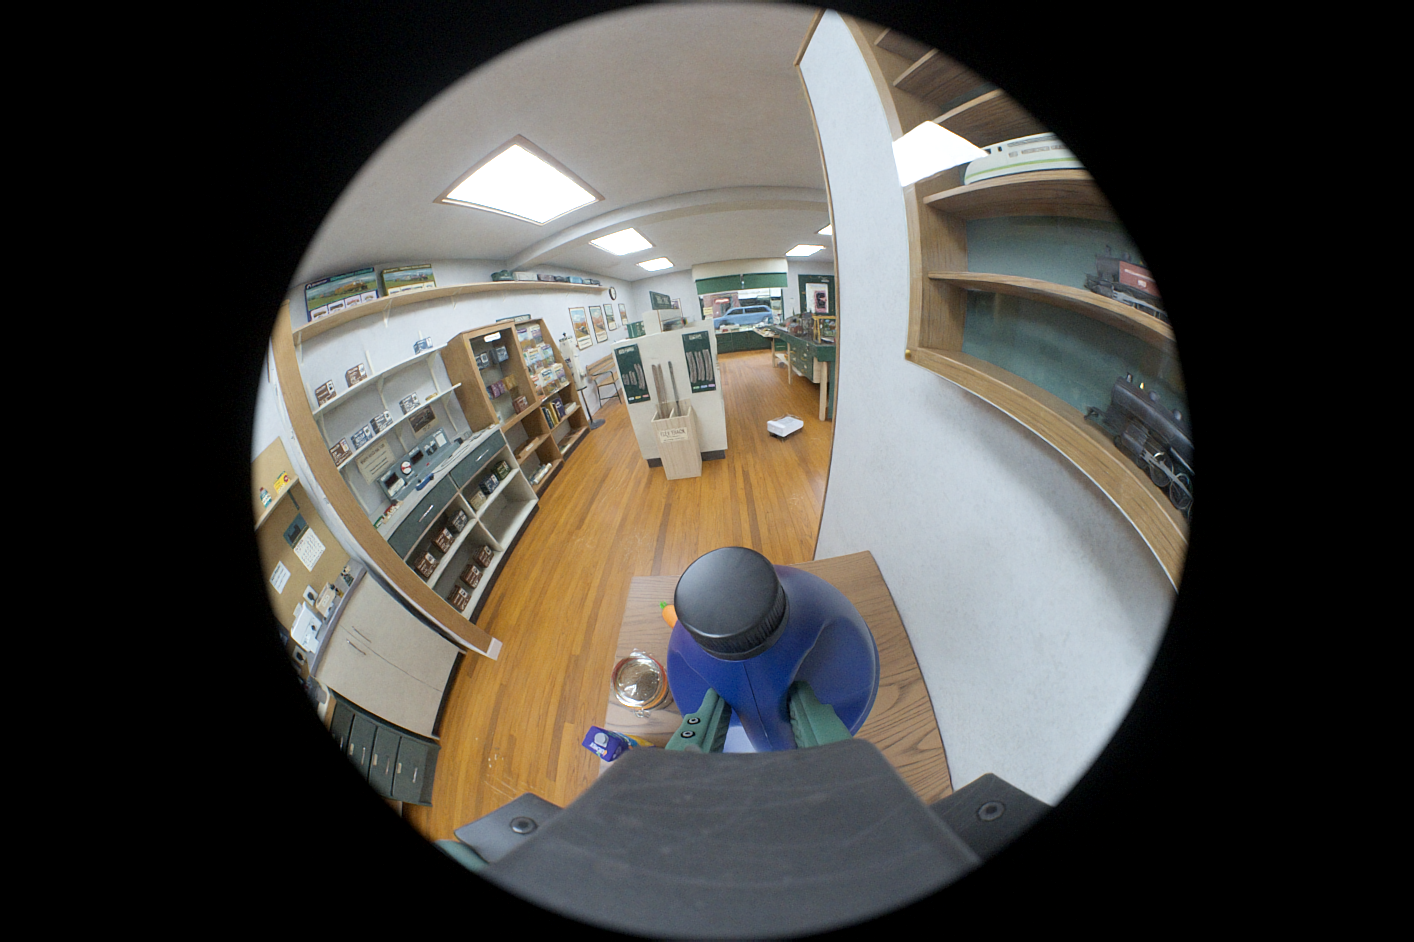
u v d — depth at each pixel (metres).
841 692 0.109
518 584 1.403
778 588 0.082
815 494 1.853
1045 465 0.133
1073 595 0.078
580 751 0.610
